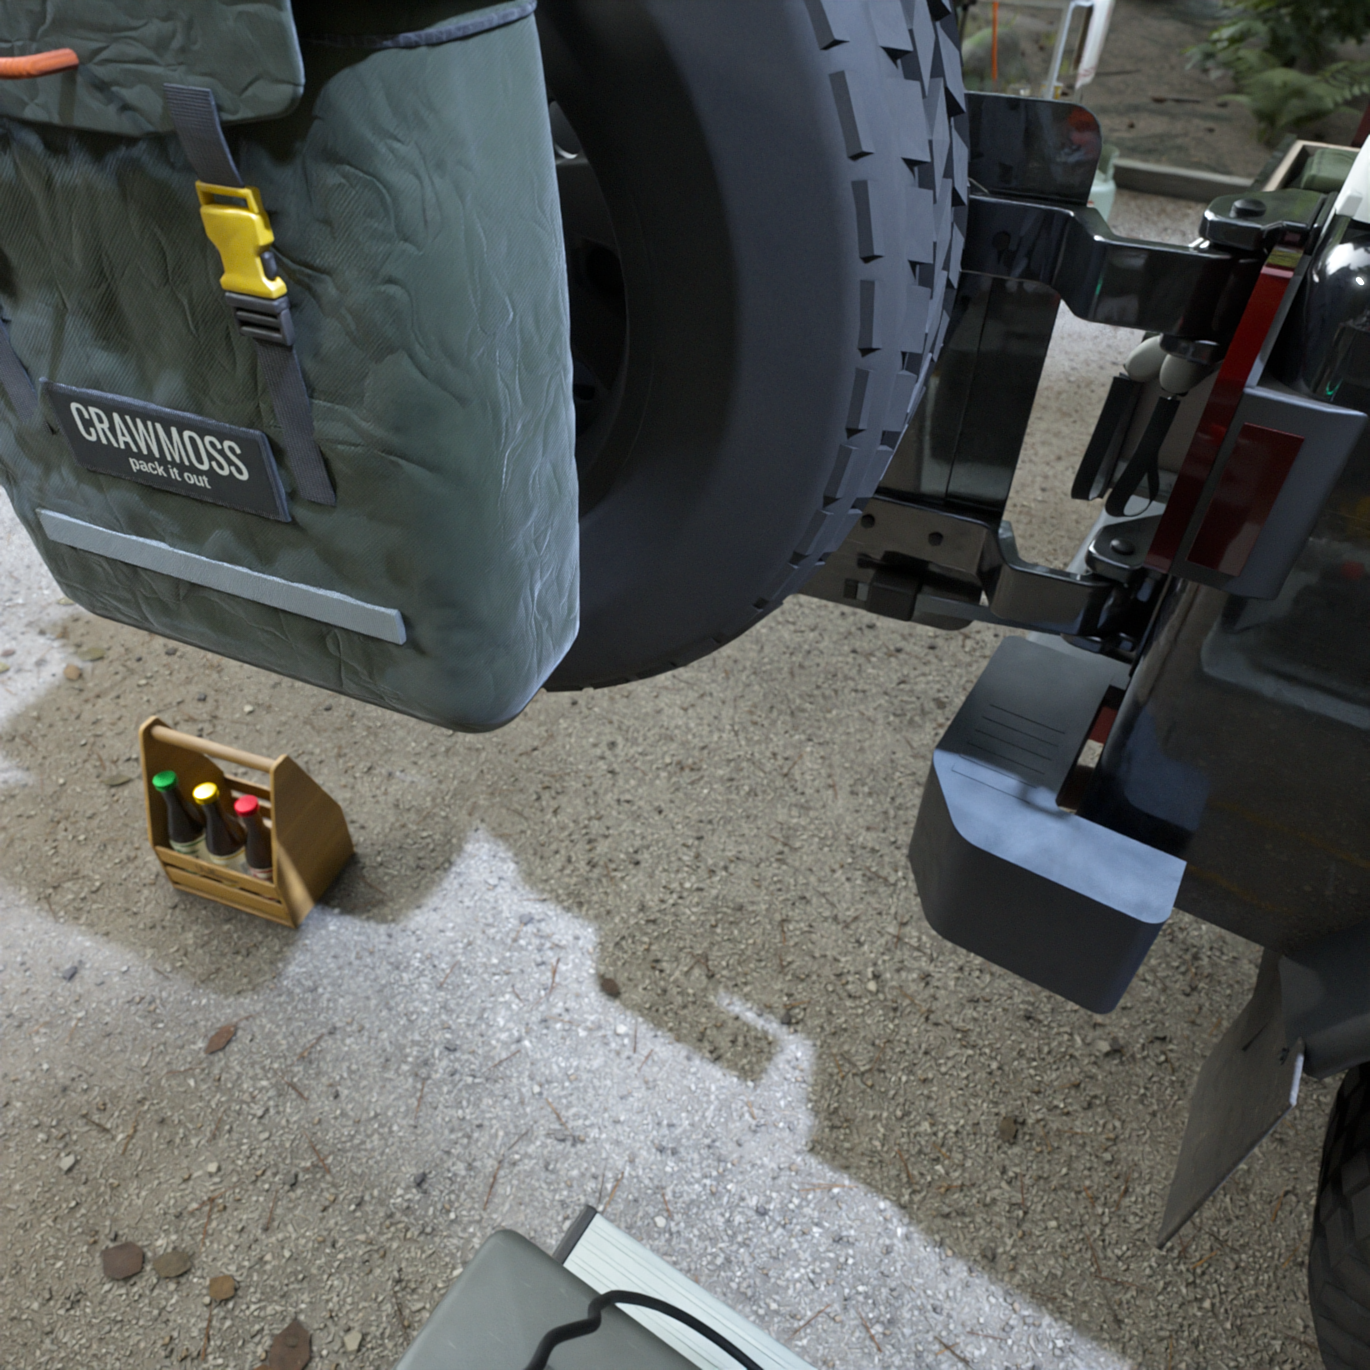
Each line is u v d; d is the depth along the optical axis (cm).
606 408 76.5
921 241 60.2
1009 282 83.6
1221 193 442.9
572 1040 142.6
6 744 184.5
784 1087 138.0
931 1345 115.2
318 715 191.6
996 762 96.4
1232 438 67.4
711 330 63.3
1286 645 74.2
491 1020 144.7
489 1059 140.3
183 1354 113.0
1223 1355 115.0
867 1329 116.3
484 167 48.1
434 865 165.4
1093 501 255.4
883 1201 127.0
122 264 52.9
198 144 44.6
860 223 56.3
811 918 158.9
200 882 156.4
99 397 59.5
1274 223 68.5
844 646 210.0
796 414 64.6
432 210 46.4
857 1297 118.8
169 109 44.3
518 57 48.6
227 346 53.7
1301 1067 82.3
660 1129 133.3
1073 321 344.0
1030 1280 120.5
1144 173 454.4
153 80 43.7
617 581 79.7
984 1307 118.2
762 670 203.3
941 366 89.7
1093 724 112.8
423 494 54.9
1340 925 85.2
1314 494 67.0
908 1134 133.4
